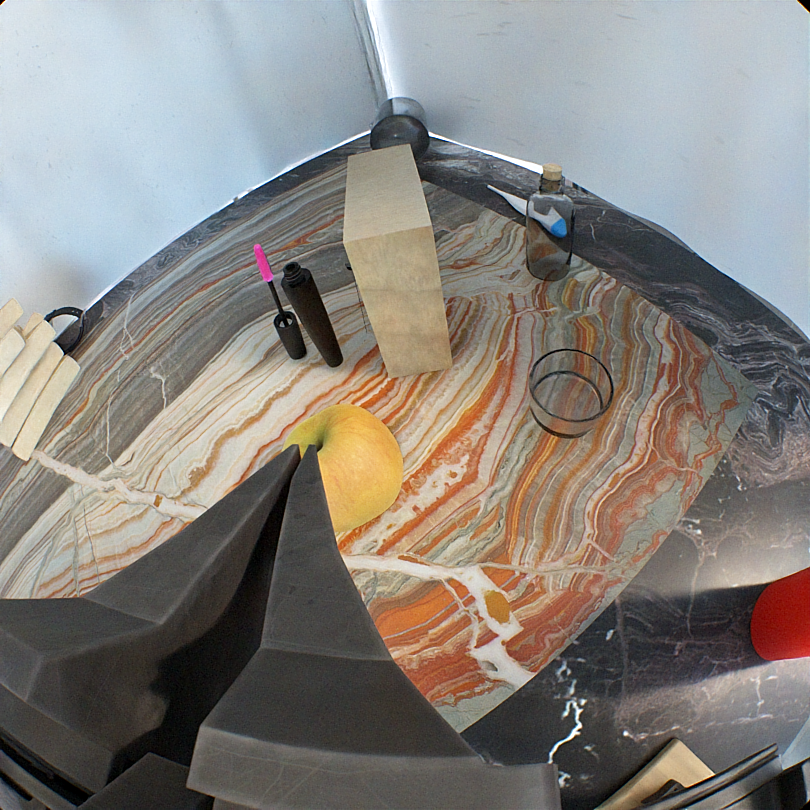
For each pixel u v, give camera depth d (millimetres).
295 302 255
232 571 63
